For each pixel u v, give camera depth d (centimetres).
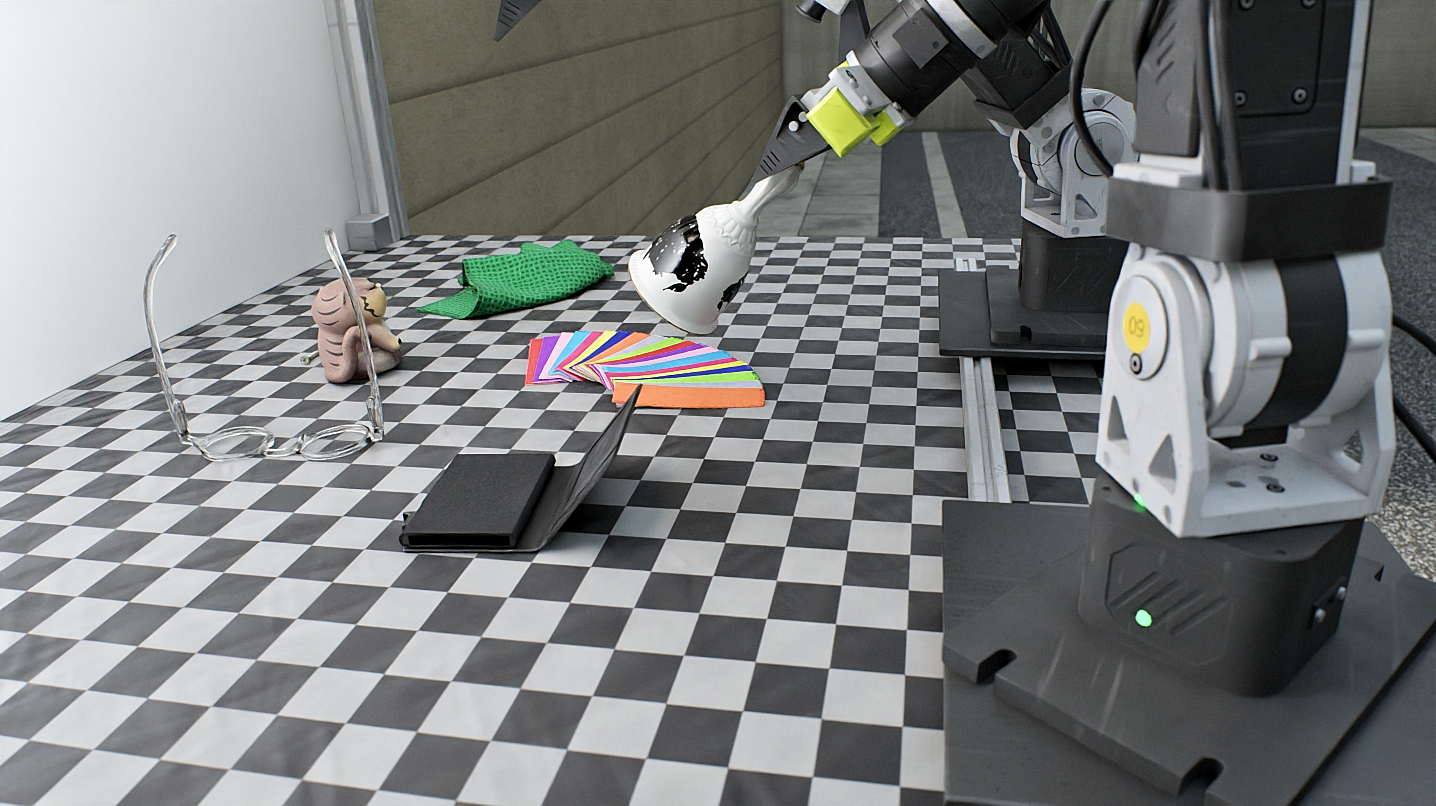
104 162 80.8
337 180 114.0
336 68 112.3
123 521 57.3
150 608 48.8
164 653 45.3
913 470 59.3
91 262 80.0
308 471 62.5
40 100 74.4
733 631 45.3
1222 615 34.1
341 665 44.1
